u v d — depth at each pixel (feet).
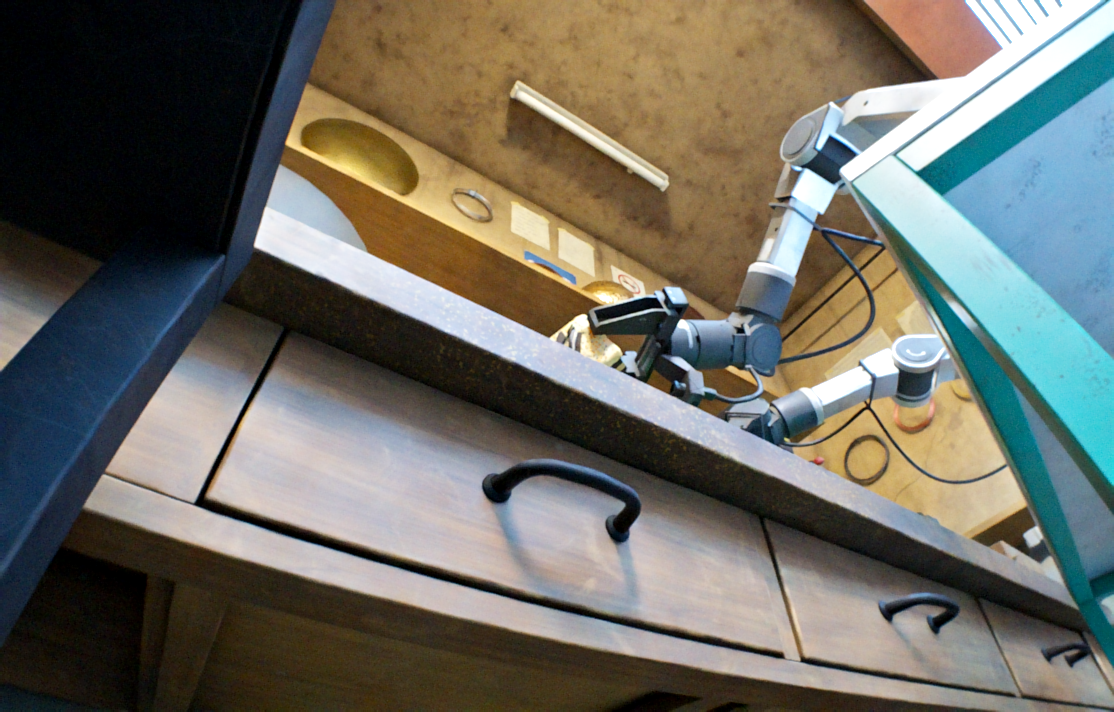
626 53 5.570
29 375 0.485
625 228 6.967
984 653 1.881
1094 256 1.029
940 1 4.715
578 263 6.297
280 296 1.095
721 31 5.415
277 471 0.920
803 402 2.526
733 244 7.135
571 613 1.077
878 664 1.481
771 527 1.635
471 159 6.327
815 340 7.348
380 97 5.816
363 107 5.881
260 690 1.541
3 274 0.851
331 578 0.867
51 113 0.577
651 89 5.822
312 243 1.118
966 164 0.823
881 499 1.857
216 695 1.601
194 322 0.711
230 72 0.566
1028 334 0.583
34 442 0.453
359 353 1.202
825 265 7.357
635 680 1.185
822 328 7.317
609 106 5.944
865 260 7.081
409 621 0.950
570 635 1.040
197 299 0.678
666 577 1.263
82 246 0.702
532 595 1.044
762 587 1.427
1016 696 1.838
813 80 5.732
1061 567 1.866
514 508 1.156
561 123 5.864
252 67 0.564
